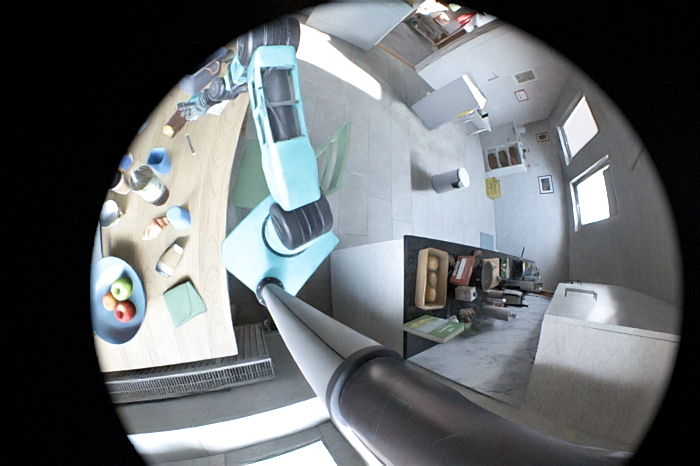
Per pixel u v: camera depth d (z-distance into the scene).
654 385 0.164
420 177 2.121
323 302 1.550
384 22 0.847
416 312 0.938
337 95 1.286
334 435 0.553
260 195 0.786
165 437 0.240
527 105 2.078
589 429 0.298
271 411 0.483
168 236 0.378
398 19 0.801
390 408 0.062
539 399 0.447
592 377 0.323
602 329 0.315
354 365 0.086
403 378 0.075
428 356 0.949
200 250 0.465
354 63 1.276
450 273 1.099
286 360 0.896
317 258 0.597
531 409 0.465
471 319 1.284
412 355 0.958
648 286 0.761
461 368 0.807
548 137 2.345
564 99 1.444
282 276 0.531
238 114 0.426
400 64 1.663
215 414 0.428
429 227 2.302
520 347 0.950
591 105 0.973
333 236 0.623
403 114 1.833
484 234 3.374
